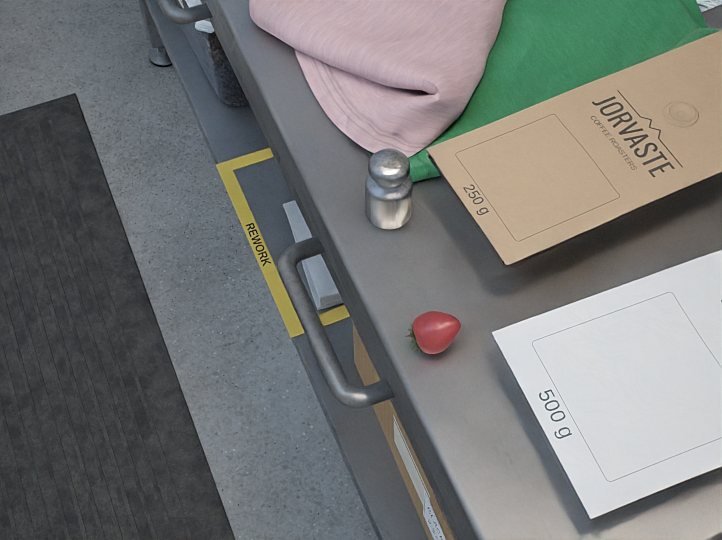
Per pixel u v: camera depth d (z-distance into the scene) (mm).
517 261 610
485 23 723
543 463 581
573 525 562
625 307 601
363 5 743
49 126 1887
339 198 681
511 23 749
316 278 1450
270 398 1604
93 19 2048
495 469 579
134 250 1754
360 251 658
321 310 1453
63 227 1766
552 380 576
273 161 1596
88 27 2037
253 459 1550
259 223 1534
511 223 618
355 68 712
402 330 627
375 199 644
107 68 1978
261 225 1532
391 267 652
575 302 603
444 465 582
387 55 701
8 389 1604
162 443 1553
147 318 1677
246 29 764
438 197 680
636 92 672
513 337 591
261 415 1589
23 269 1722
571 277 646
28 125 1889
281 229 1528
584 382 576
